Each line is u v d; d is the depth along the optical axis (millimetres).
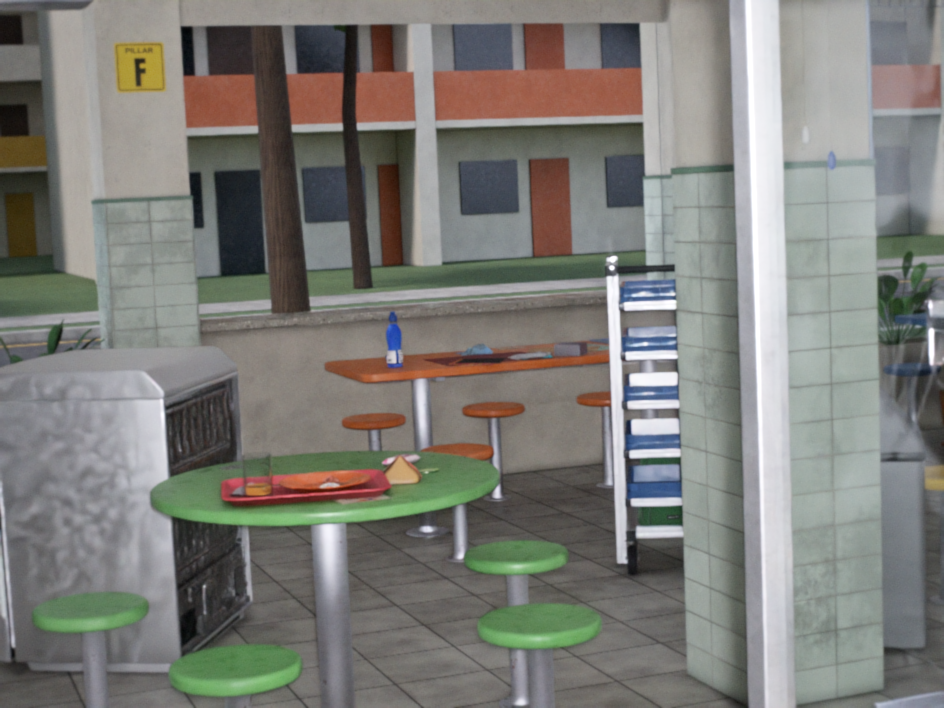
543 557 4537
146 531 5061
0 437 5112
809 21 4384
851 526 4551
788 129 4387
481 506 7636
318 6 7918
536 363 6875
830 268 4459
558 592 5945
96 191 7782
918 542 4950
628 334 6416
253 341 7929
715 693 4684
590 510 7426
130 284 7598
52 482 5098
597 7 8444
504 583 6119
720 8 4403
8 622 5194
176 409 5139
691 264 4656
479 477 4128
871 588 4593
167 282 7659
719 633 4668
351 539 7027
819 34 4398
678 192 4695
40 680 5104
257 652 3710
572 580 6118
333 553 4187
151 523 5055
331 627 4205
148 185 7598
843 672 4582
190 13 7700
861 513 4560
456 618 5646
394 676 4994
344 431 8130
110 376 5041
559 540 6823
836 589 4551
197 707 4767
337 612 4203
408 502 3835
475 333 8338
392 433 8221
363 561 6593
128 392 5036
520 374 8445
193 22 7709
